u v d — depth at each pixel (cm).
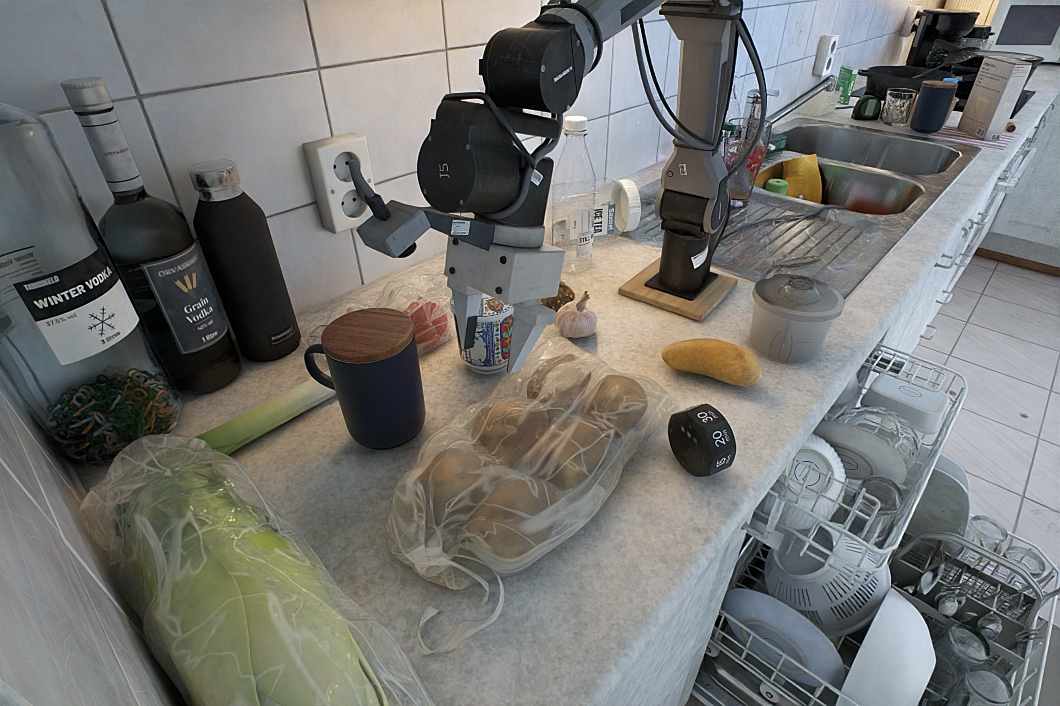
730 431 51.9
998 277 276.1
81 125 50.5
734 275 88.4
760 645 94.3
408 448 58.5
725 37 61.0
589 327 72.6
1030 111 180.5
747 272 88.9
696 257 78.6
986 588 99.4
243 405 64.4
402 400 54.1
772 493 77.6
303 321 79.1
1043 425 189.3
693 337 74.7
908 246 97.0
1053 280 273.1
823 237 101.7
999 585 96.8
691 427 52.3
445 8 78.2
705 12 58.4
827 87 137.0
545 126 43.0
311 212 75.7
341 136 73.5
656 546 48.5
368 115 76.1
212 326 63.2
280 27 63.8
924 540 108.4
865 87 210.5
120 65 54.6
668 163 73.7
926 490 105.8
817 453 77.6
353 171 35.1
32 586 20.0
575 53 41.0
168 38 56.6
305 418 62.5
